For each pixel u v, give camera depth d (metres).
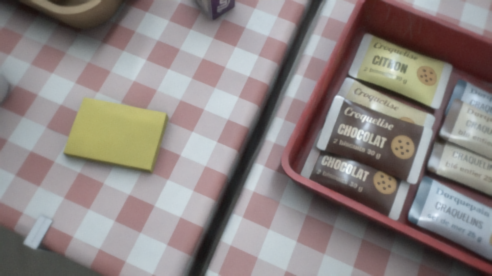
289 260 0.439
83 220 0.451
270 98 0.564
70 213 0.454
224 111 0.498
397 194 0.448
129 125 0.467
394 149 0.443
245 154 0.549
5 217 0.451
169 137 0.485
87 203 0.458
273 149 0.481
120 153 0.458
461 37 0.475
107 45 0.527
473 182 0.453
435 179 0.468
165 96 0.504
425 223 0.439
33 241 0.441
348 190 0.445
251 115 0.497
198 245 0.460
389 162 0.442
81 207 0.456
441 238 0.446
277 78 0.557
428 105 0.487
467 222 0.434
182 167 0.473
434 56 0.513
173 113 0.496
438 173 0.460
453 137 0.463
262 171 0.472
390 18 0.497
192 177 0.469
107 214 0.454
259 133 0.604
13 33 0.532
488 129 0.459
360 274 0.435
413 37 0.505
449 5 0.554
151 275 0.432
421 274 0.436
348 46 0.517
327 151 0.461
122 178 0.468
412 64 0.494
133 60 0.520
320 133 0.473
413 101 0.501
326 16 0.547
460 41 0.479
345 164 0.451
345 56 0.518
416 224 0.451
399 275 0.435
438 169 0.461
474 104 0.484
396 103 0.480
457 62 0.505
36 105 0.498
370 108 0.474
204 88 0.508
